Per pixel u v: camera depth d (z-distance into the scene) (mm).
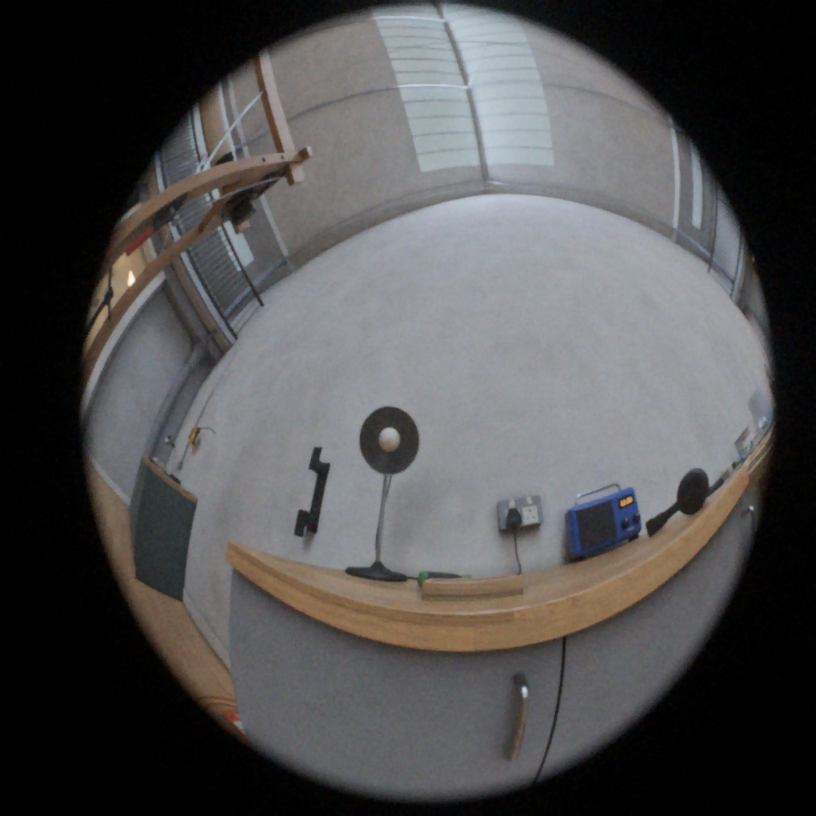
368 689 112
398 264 2222
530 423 815
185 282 1605
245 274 2879
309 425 1098
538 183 4513
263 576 183
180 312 1740
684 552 78
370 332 1471
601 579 132
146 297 862
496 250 1930
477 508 689
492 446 804
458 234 2535
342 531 734
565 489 635
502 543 602
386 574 422
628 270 1384
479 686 105
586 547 419
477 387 980
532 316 1188
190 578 569
